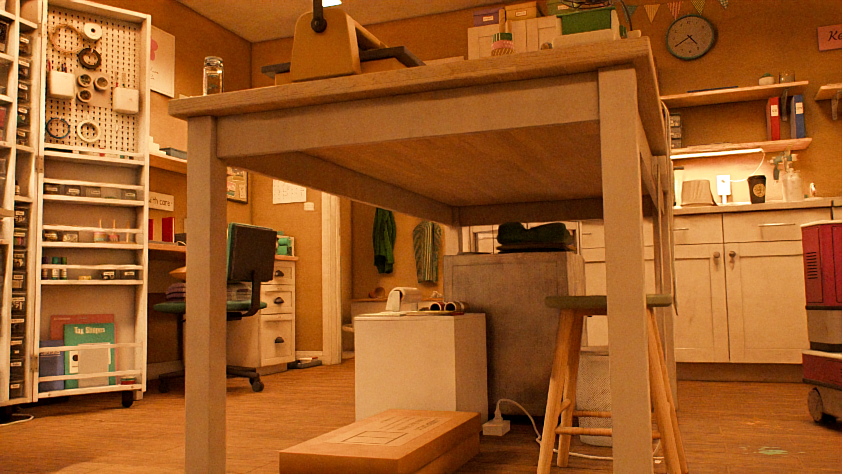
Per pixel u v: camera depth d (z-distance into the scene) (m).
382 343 2.378
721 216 3.823
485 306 2.708
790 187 3.745
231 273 3.638
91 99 3.263
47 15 3.220
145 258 3.303
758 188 3.801
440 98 1.424
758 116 4.363
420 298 2.686
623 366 1.251
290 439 2.440
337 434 1.881
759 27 4.396
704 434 2.396
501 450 2.205
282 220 5.443
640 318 1.246
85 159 3.182
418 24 5.173
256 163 1.791
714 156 4.432
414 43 5.173
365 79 1.427
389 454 1.628
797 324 3.672
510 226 2.751
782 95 4.270
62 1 3.186
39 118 3.075
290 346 4.803
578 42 1.310
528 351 2.641
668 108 4.539
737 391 3.419
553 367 1.739
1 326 2.890
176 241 4.434
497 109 1.382
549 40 4.518
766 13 4.388
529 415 2.477
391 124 1.456
